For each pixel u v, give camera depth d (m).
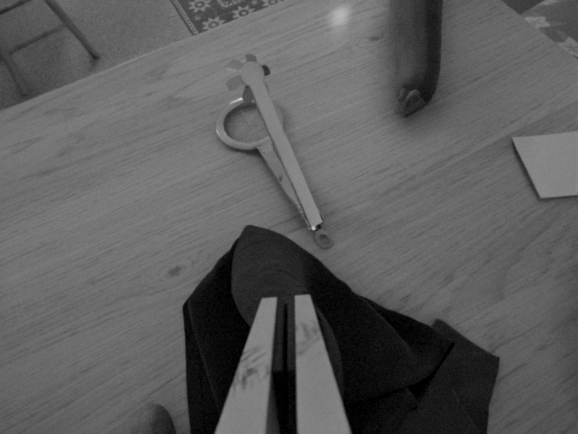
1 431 0.271
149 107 0.398
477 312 0.288
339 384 0.138
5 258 0.330
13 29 1.814
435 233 0.318
